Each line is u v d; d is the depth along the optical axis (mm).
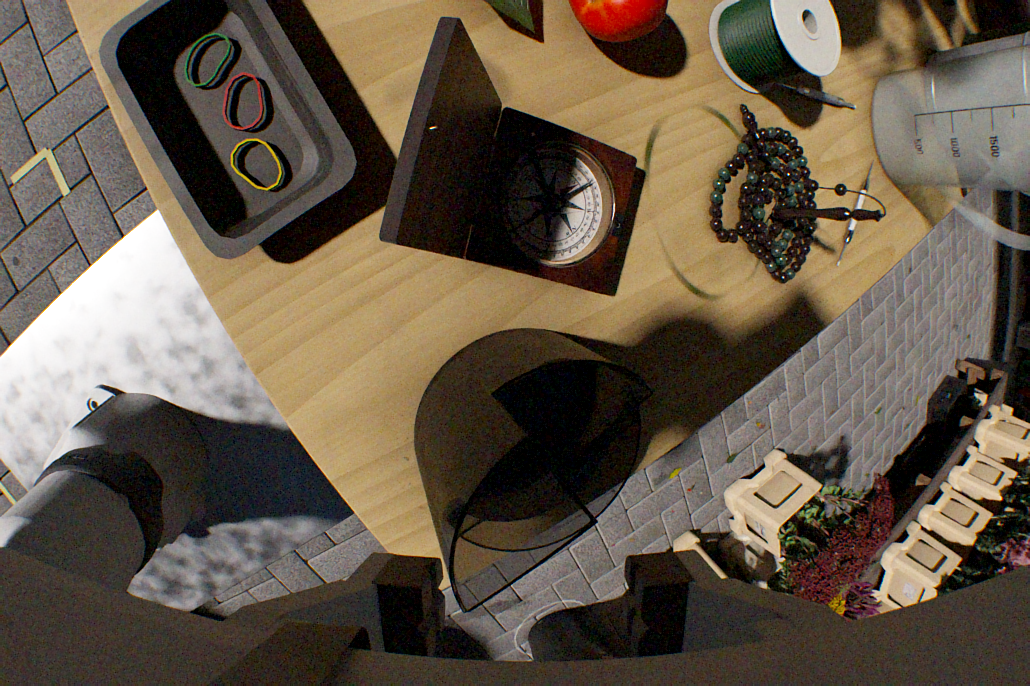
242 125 197
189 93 182
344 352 250
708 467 1418
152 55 166
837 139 324
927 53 345
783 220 313
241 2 166
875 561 1509
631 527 1381
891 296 1577
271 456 432
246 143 199
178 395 386
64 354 333
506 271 266
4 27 500
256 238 197
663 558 78
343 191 226
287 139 207
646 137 269
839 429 1667
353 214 231
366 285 244
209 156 196
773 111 294
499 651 1372
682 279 305
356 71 209
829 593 1059
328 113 191
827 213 254
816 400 1542
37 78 572
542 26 230
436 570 82
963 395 1946
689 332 320
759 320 341
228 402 404
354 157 201
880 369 1679
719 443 1404
